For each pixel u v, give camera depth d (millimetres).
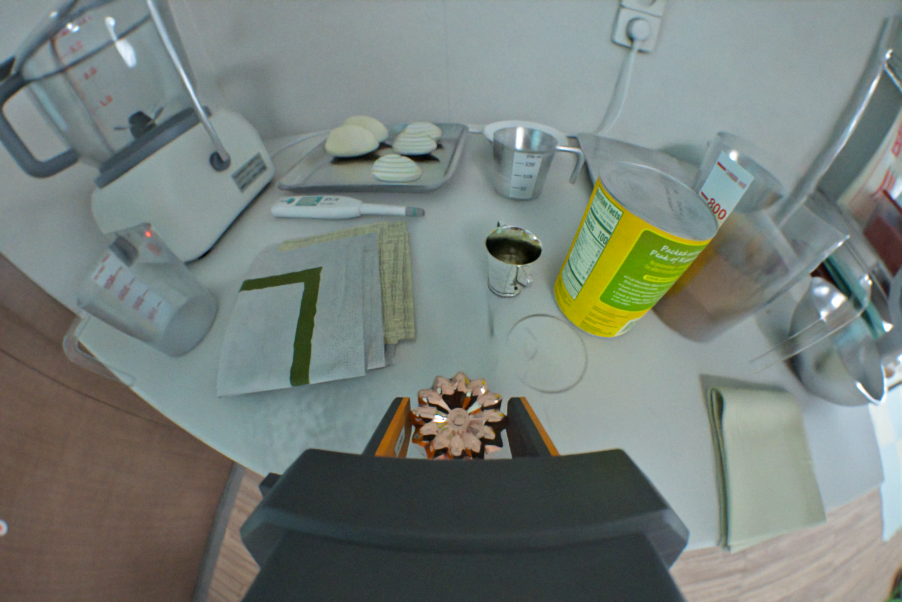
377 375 174
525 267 161
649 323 182
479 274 220
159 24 104
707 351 162
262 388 154
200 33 304
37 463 160
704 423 132
